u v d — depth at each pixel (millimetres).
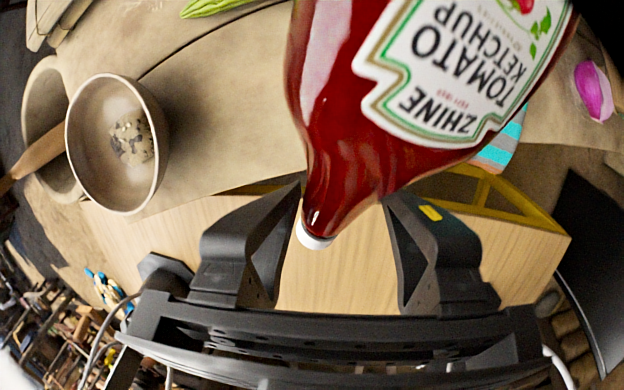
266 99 191
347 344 62
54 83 270
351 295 424
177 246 441
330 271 399
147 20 140
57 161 408
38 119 308
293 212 132
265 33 150
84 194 399
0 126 844
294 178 851
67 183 409
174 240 433
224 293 77
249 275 85
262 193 348
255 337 71
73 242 1486
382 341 57
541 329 855
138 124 201
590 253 326
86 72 178
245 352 94
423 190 760
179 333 85
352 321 63
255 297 91
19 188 1287
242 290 79
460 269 63
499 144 148
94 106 177
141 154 212
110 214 431
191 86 191
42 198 1266
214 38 157
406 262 101
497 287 338
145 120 206
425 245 72
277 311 72
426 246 71
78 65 169
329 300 443
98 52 161
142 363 1336
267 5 133
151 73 183
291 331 65
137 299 457
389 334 58
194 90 194
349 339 60
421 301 76
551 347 715
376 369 1599
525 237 263
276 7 132
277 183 877
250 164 236
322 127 57
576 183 393
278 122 204
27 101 238
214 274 81
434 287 65
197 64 176
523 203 366
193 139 228
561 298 812
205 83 188
